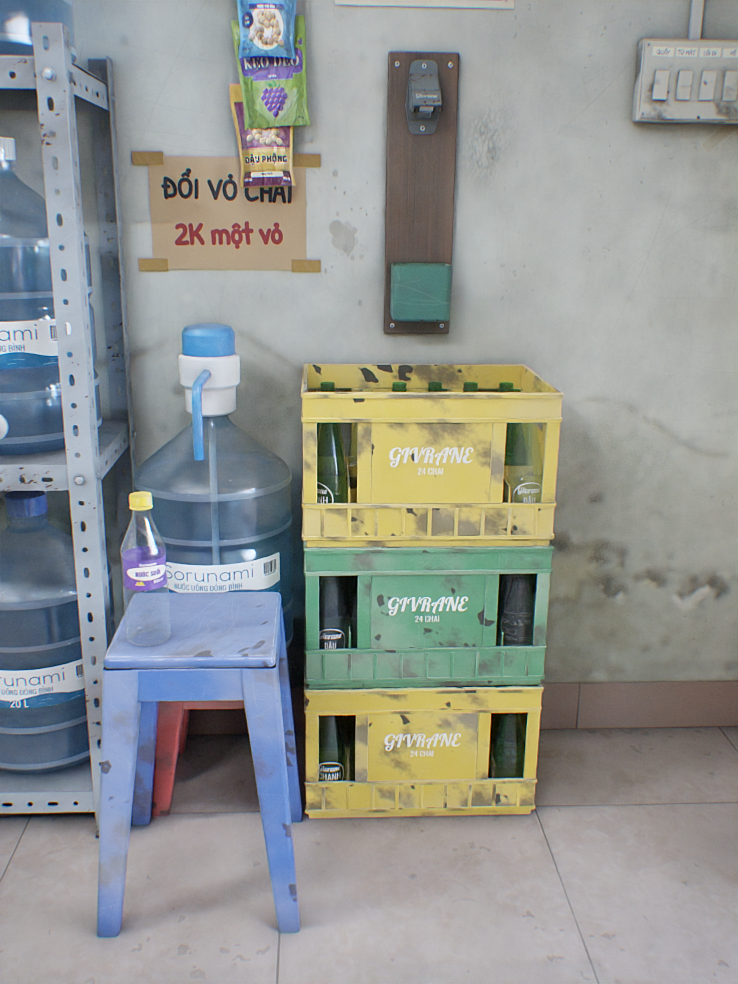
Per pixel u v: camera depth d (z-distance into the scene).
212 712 1.951
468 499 1.539
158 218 1.675
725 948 1.411
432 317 1.659
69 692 1.624
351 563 1.561
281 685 1.573
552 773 1.844
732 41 1.611
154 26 1.590
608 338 1.775
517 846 1.631
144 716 1.585
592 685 1.974
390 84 1.618
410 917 1.465
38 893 1.508
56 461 1.472
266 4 1.534
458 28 1.613
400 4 1.596
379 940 1.419
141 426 1.781
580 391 1.801
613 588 1.920
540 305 1.752
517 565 1.578
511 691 1.639
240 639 1.383
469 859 1.597
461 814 1.712
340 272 1.718
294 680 1.945
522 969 1.367
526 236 1.716
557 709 1.986
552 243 1.721
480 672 1.631
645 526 1.885
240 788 1.785
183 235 1.685
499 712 1.649
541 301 1.750
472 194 1.691
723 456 1.851
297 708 1.957
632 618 1.941
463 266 1.725
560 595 1.919
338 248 1.706
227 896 1.506
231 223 1.683
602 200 1.704
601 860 1.599
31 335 1.447
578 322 1.764
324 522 1.538
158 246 1.688
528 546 1.571
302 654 1.930
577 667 1.967
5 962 1.370
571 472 1.846
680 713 2.003
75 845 1.622
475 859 1.598
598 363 1.788
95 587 1.513
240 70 1.584
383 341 1.757
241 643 1.370
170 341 1.739
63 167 1.333
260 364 1.759
